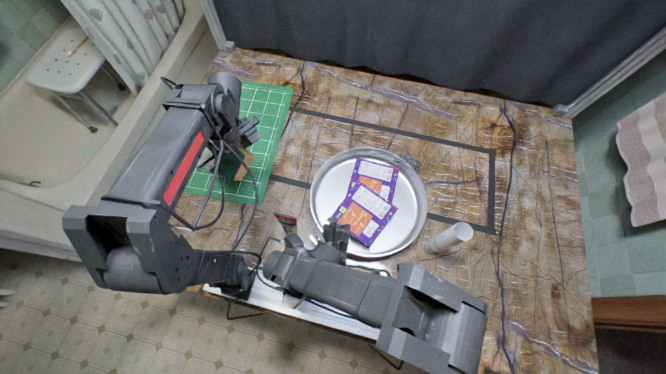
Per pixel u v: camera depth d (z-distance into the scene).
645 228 0.853
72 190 1.162
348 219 0.701
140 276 0.287
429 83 1.333
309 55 0.980
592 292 0.976
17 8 1.353
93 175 1.189
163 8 1.386
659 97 0.811
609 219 0.975
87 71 1.282
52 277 1.395
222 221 0.767
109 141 1.256
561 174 0.822
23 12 1.378
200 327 1.306
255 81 0.963
